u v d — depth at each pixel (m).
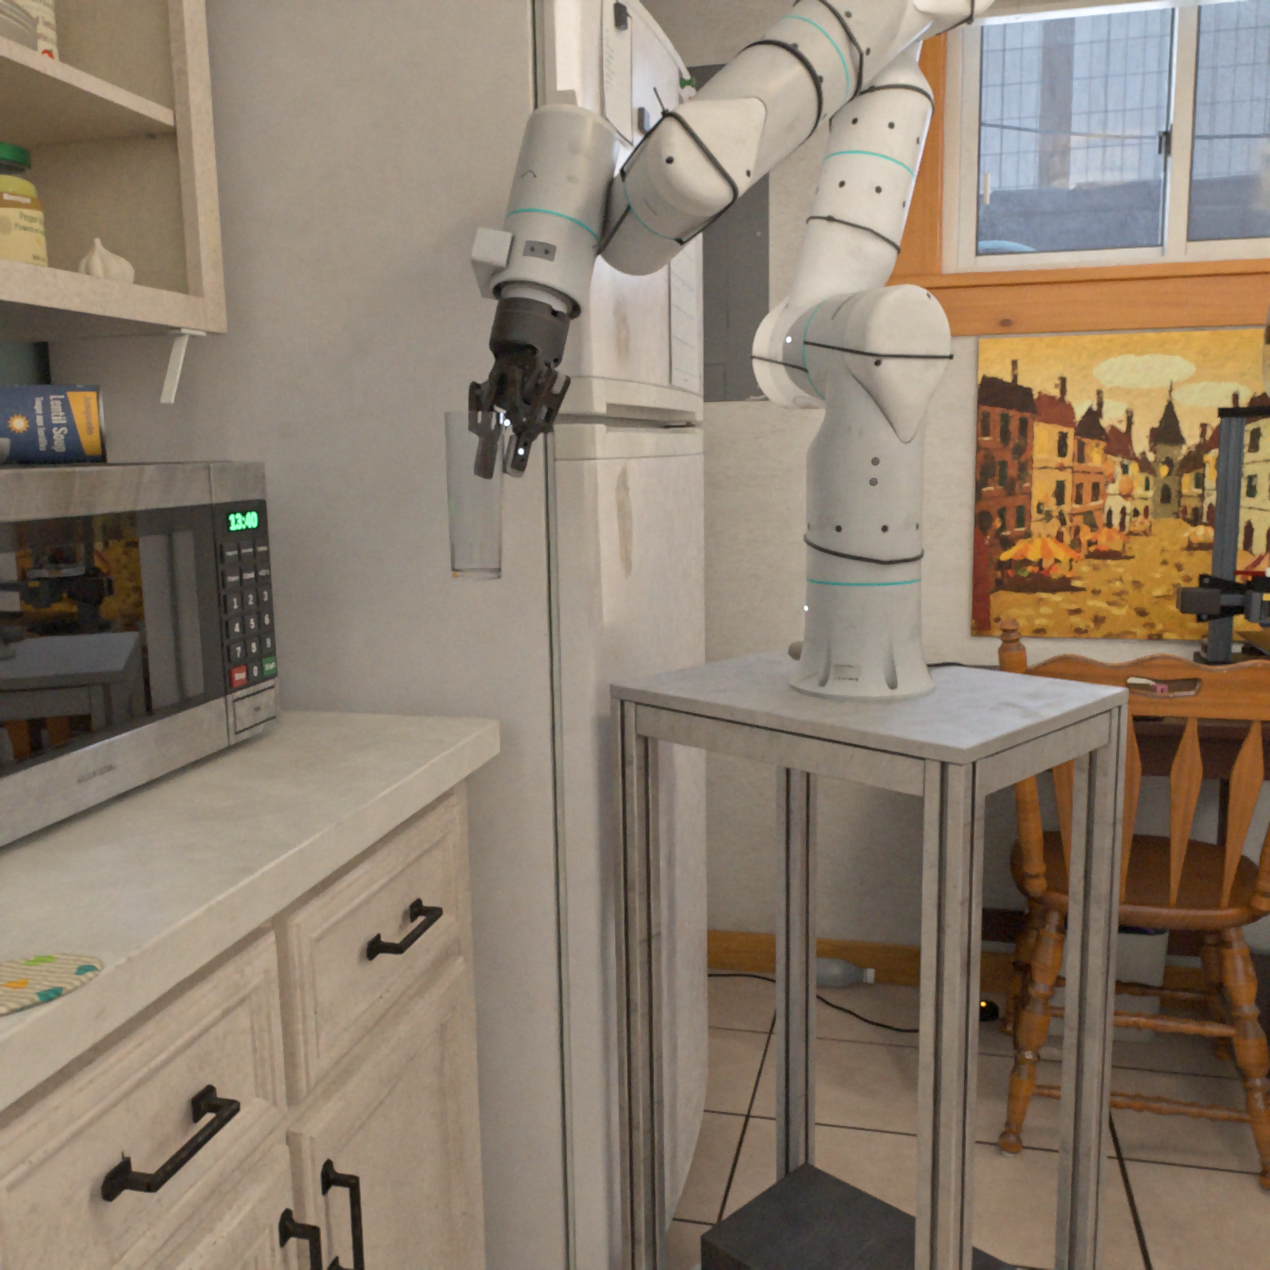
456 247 1.352
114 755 1.013
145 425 1.478
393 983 1.150
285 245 1.399
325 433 1.424
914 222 2.446
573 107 1.185
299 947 0.972
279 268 1.406
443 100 1.330
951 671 1.409
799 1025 1.639
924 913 1.107
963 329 2.455
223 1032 0.880
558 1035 1.483
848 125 1.298
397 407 1.398
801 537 2.617
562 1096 1.504
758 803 2.732
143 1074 0.778
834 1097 2.246
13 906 0.807
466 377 1.373
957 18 1.249
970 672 1.401
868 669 1.264
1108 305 2.385
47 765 0.934
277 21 1.360
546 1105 1.494
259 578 1.227
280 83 1.371
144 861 0.892
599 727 1.416
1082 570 2.472
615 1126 1.518
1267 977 2.375
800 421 2.579
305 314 1.407
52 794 0.940
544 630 1.398
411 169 1.350
